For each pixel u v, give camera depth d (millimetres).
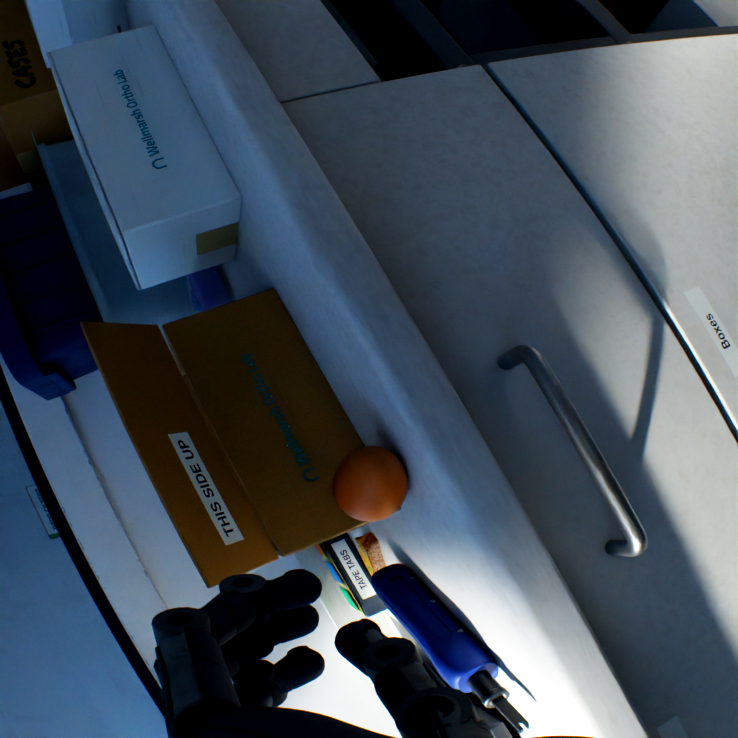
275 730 117
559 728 343
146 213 437
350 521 431
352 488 367
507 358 374
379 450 373
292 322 479
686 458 390
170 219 441
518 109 468
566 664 312
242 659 196
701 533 375
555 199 436
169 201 442
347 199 408
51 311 652
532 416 381
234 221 493
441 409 347
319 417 455
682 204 458
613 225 439
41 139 723
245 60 402
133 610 759
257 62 436
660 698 335
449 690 171
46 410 823
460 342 389
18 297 647
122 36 470
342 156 418
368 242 400
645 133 476
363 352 358
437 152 432
